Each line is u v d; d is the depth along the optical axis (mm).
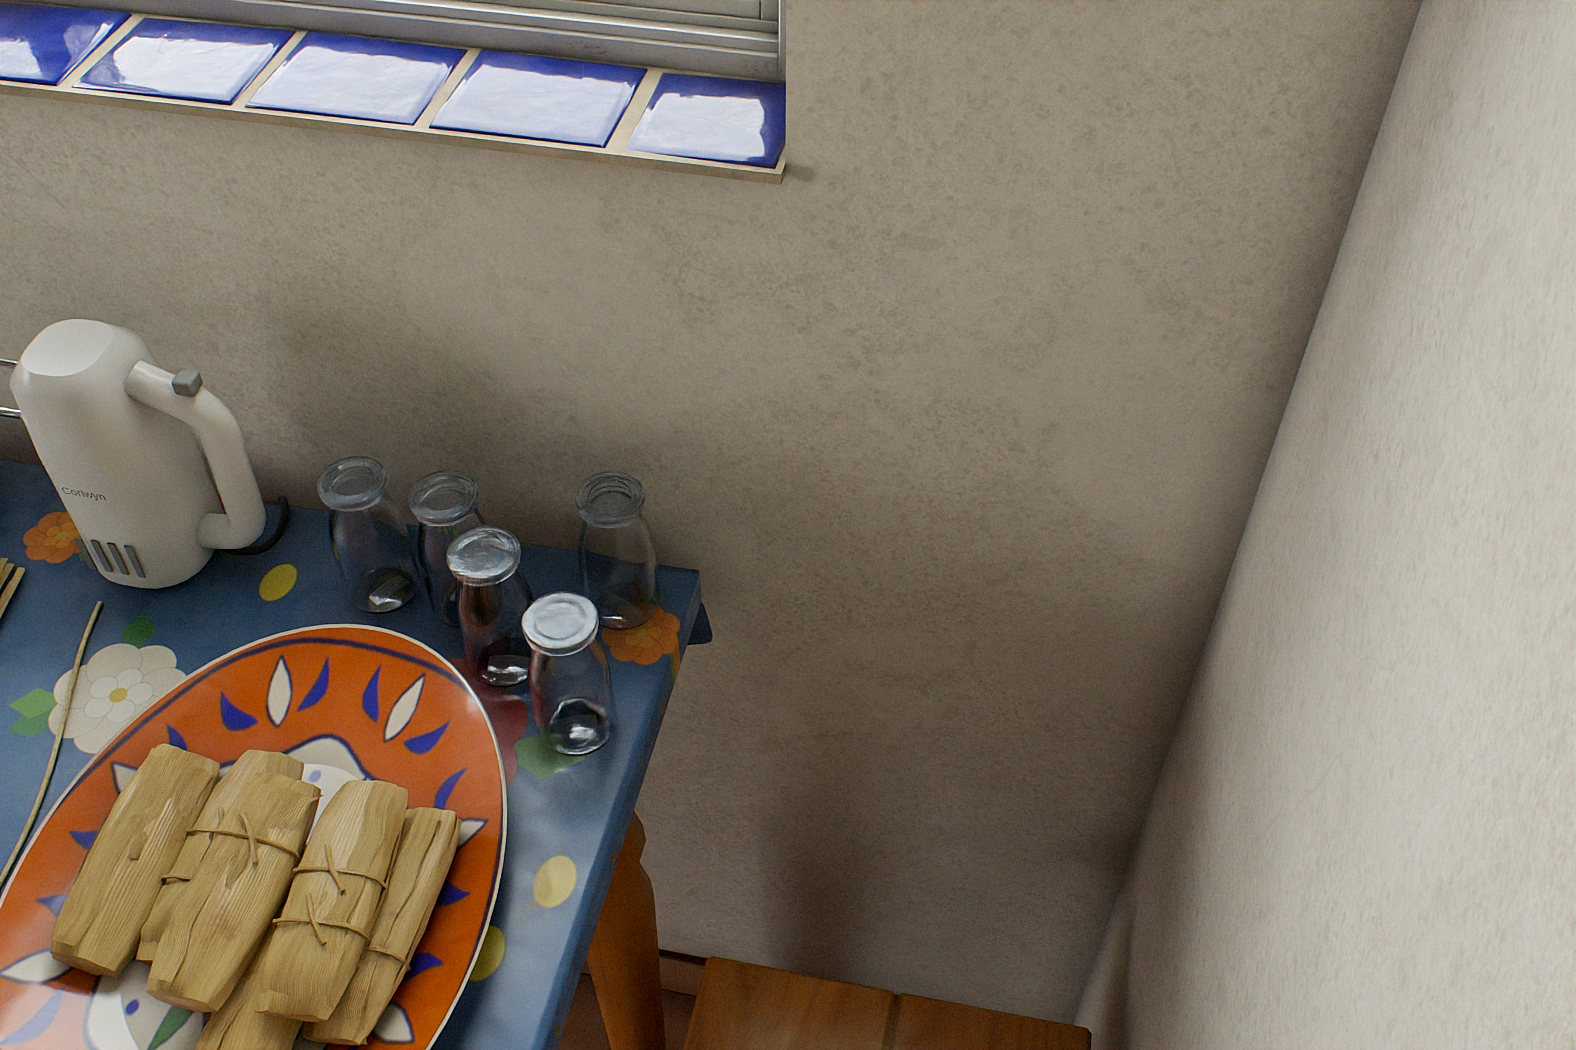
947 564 1006
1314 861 626
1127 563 969
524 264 887
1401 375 606
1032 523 960
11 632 945
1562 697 392
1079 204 779
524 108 829
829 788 1239
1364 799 565
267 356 992
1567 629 395
